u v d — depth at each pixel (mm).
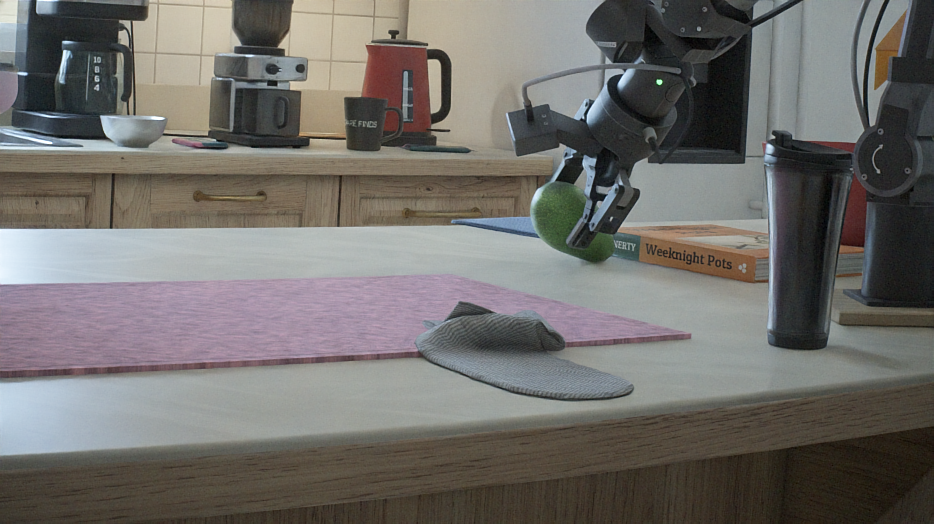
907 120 1391
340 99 3926
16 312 1196
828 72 3639
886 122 1403
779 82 3477
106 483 830
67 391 963
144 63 3673
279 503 884
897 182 1394
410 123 3537
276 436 887
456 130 3814
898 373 1151
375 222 3303
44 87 3359
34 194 2924
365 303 1343
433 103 3896
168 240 1715
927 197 1419
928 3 1397
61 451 822
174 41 3709
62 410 913
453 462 942
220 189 3115
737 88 3518
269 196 3170
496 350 1158
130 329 1160
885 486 1324
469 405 993
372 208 3294
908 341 1291
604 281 1578
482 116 3731
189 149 3108
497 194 3449
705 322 1353
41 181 2928
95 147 3018
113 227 3004
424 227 1978
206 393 984
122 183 3010
